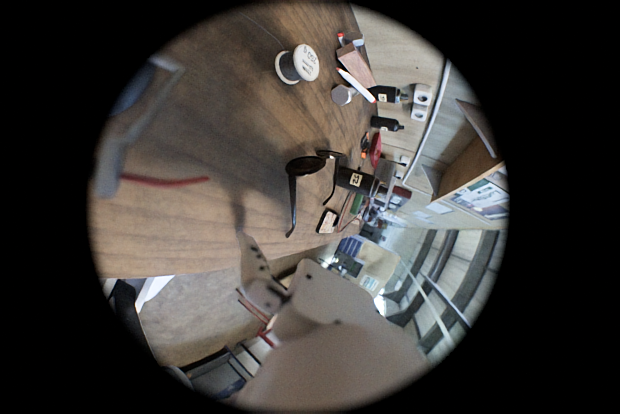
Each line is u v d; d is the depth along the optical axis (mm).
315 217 368
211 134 110
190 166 107
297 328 51
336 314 62
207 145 112
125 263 69
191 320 1061
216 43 63
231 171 145
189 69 63
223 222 160
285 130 181
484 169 215
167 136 79
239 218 178
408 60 215
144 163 71
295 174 181
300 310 54
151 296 426
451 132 358
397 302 6531
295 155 219
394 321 4524
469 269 1895
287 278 2208
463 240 3141
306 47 102
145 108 54
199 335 1198
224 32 60
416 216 2360
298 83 158
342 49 164
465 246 2891
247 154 152
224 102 104
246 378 1503
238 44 77
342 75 212
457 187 413
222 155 129
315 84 183
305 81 165
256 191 185
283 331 51
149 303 646
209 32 51
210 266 161
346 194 522
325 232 447
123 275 66
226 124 117
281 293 76
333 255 5548
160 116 67
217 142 119
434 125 401
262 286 71
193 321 1087
